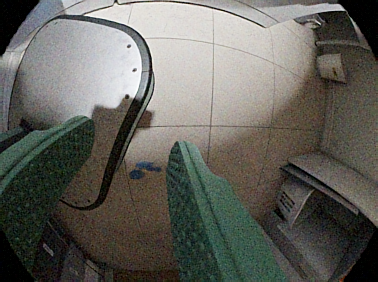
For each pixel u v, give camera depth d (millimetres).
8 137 70
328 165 549
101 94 186
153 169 528
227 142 566
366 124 272
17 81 85
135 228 612
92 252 633
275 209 883
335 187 334
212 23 392
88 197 233
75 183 217
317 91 633
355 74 267
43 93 142
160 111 469
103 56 165
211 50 434
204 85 474
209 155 565
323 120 745
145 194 556
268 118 581
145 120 466
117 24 148
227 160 594
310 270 253
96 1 187
